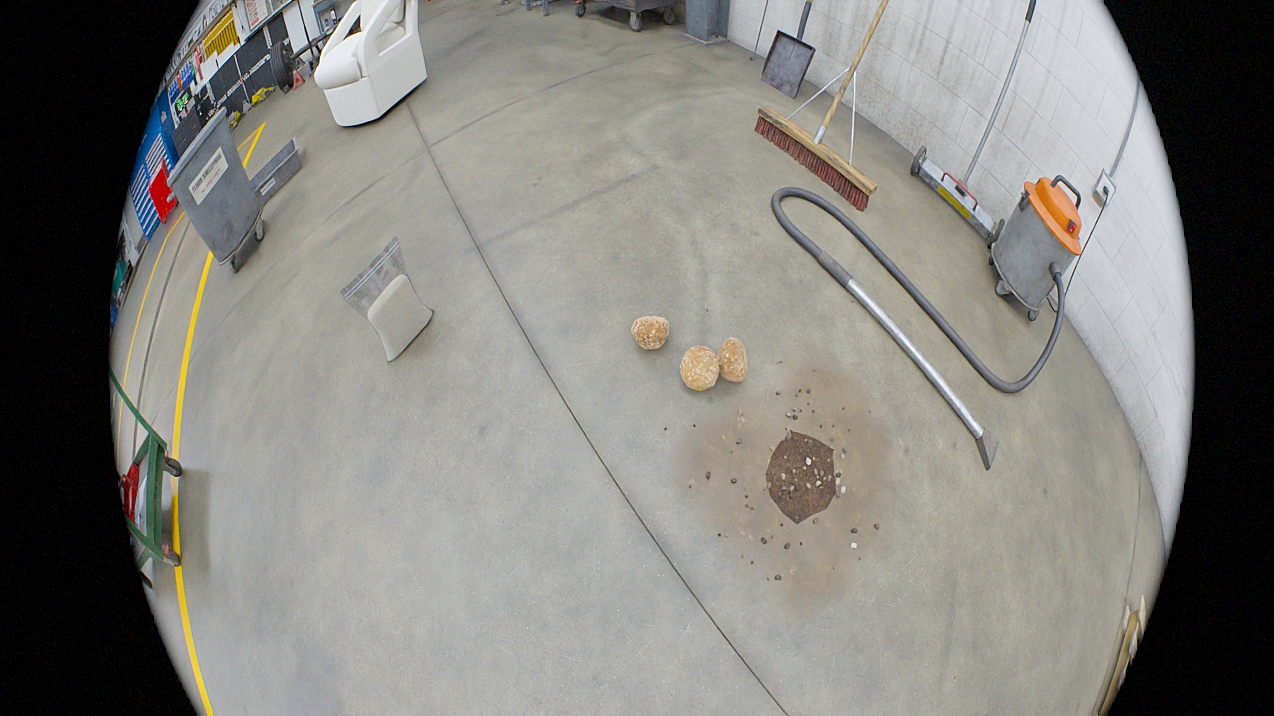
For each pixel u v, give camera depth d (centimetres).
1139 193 52.0
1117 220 71.1
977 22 97.1
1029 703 46.8
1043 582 63.9
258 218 128.9
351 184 149.8
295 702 48.5
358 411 91.1
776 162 147.2
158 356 97.6
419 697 58.4
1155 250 50.2
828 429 91.5
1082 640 48.8
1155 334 59.8
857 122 176.0
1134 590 44.4
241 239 118.9
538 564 75.9
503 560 75.8
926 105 145.1
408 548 74.9
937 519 78.4
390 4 148.1
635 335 97.2
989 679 55.0
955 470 84.4
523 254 119.0
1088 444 83.3
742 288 112.8
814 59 187.0
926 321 109.2
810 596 72.4
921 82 140.7
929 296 114.8
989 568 69.9
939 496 81.3
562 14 269.0
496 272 115.4
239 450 80.3
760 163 146.0
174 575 47.5
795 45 171.7
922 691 58.1
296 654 55.5
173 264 147.3
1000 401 94.3
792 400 95.4
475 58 222.3
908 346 100.4
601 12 266.5
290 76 308.0
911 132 160.7
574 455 88.2
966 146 136.4
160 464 54.9
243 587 59.3
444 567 73.8
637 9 212.6
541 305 109.0
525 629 69.0
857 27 153.1
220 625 49.6
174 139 201.0
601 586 74.3
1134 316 73.4
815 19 170.5
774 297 111.4
